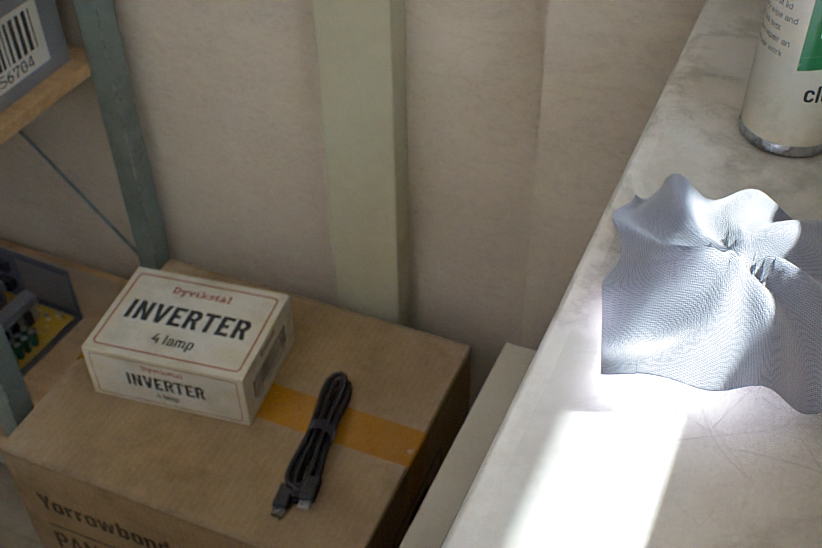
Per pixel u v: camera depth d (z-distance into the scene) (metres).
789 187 0.587
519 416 0.462
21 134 1.301
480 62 0.990
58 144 1.340
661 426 0.457
